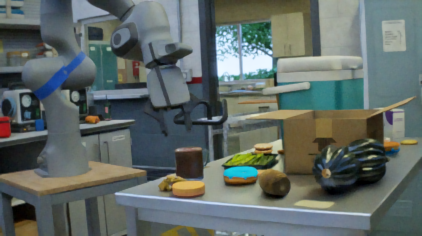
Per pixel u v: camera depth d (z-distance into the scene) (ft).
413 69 10.273
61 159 5.322
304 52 26.787
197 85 14.768
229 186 4.384
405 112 10.454
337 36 12.530
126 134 11.759
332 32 12.584
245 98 27.928
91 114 11.883
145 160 16.030
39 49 11.819
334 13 12.502
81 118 11.510
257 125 10.137
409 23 10.209
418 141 6.330
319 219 3.423
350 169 3.769
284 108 6.232
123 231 11.728
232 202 3.813
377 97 10.734
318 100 5.996
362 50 10.790
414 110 10.351
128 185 5.351
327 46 12.691
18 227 9.592
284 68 6.169
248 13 29.401
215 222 3.960
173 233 12.792
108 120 11.870
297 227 3.609
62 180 5.127
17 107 9.967
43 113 10.640
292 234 3.634
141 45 4.392
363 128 4.413
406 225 10.655
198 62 14.672
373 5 10.558
